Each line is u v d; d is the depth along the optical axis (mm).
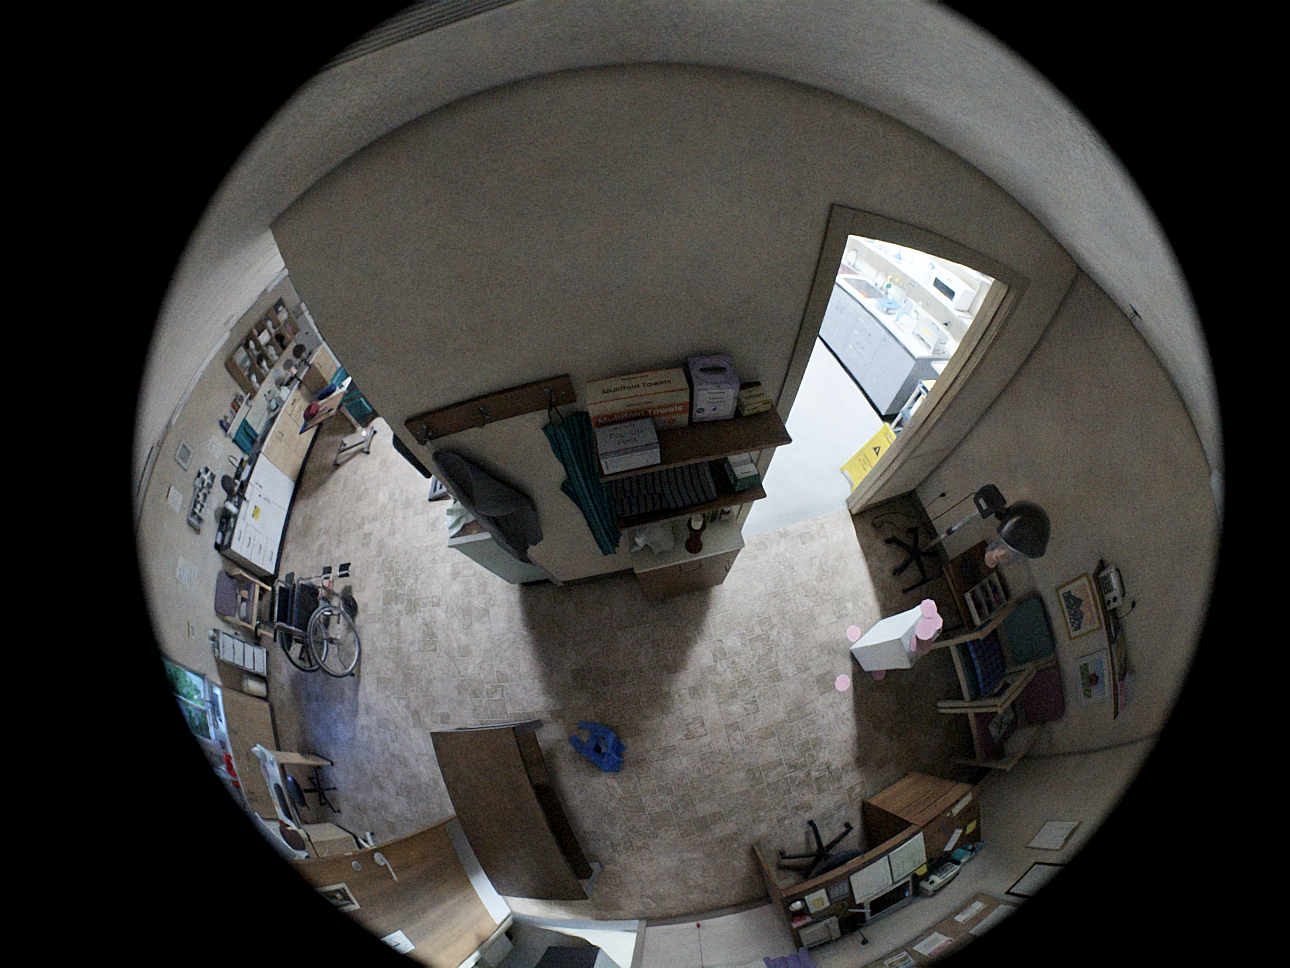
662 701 1783
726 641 1990
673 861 1147
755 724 1693
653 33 117
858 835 1136
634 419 791
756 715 1725
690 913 849
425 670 1741
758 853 1088
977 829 535
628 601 2127
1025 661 1177
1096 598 733
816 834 1147
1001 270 640
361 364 525
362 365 528
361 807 863
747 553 2310
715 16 76
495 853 820
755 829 1277
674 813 1366
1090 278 483
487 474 955
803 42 103
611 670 1881
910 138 334
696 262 611
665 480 1044
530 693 1761
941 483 2146
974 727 1195
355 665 1559
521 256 500
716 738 1652
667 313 709
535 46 103
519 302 582
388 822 888
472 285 510
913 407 2365
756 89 287
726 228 552
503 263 498
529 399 790
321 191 171
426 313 514
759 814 1341
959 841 533
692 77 263
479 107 220
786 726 1673
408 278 433
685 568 1562
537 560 1701
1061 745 603
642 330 733
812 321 794
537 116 277
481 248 455
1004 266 623
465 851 889
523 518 1270
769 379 976
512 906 708
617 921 768
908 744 1484
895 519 2436
